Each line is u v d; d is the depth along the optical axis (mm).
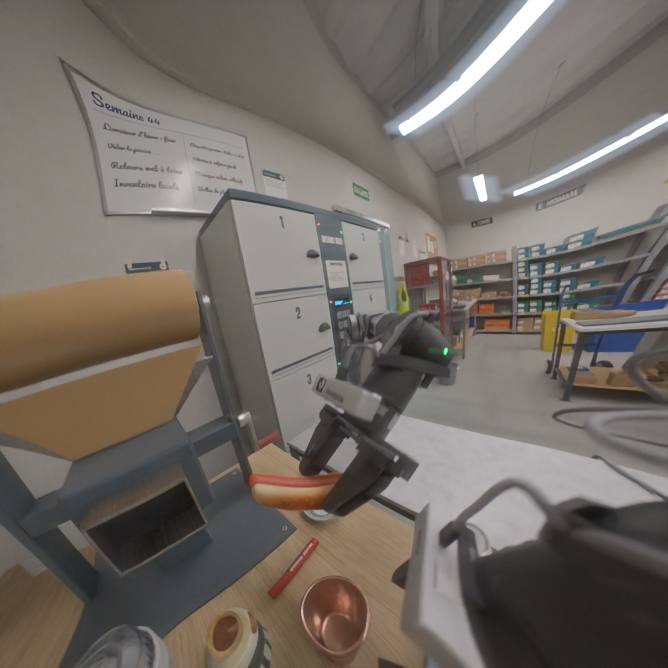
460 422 1808
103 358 299
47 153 621
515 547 91
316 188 1621
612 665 64
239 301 932
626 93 2552
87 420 286
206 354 455
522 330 3713
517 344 3270
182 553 357
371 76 1964
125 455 282
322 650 156
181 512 299
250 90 1136
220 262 964
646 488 296
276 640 221
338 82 1736
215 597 290
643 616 62
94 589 293
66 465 672
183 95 892
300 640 217
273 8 1186
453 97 1191
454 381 2522
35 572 356
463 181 3928
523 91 2434
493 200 3632
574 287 2886
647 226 2446
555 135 2834
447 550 108
